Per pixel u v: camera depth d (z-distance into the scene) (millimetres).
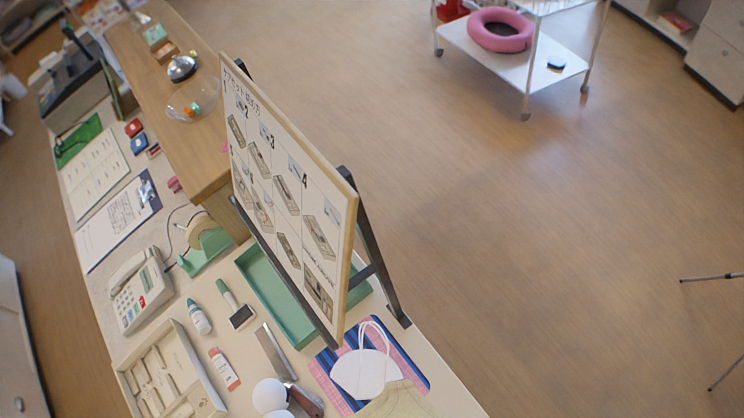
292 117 1897
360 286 865
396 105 1899
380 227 1767
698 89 1965
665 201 1804
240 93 467
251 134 510
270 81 1959
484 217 1775
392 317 856
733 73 1711
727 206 1810
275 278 870
